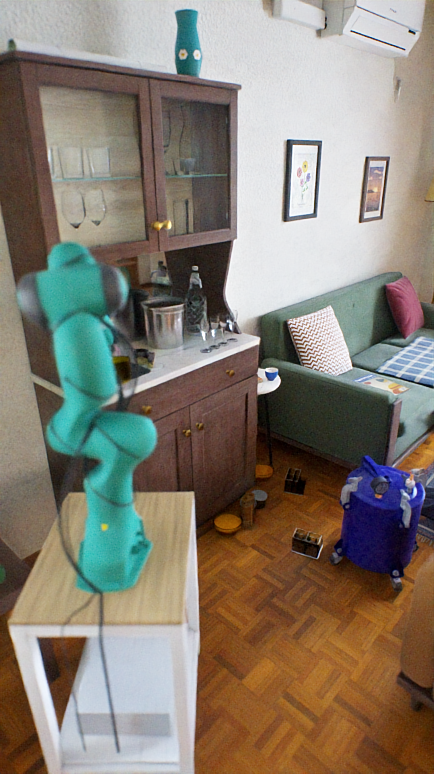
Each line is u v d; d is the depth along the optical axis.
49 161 1.429
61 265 1.031
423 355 3.198
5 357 1.787
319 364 2.743
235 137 1.938
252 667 1.693
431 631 1.346
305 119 2.666
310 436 2.663
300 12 2.332
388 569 1.982
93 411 1.096
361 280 3.662
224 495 2.353
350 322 3.279
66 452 1.110
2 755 1.451
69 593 1.125
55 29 1.603
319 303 3.012
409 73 3.343
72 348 0.942
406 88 3.369
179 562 1.208
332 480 2.691
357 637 1.793
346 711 1.551
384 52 2.913
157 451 1.919
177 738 1.224
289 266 2.934
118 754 1.312
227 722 1.526
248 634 1.813
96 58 1.551
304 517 2.411
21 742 1.483
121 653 1.474
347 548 2.066
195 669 1.545
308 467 2.811
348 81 2.857
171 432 1.959
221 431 2.194
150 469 1.918
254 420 2.365
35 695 1.160
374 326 3.546
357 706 1.565
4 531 1.987
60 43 1.626
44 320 0.975
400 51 2.938
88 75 1.440
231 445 2.282
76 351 0.945
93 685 1.384
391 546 1.939
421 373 2.924
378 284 3.517
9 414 1.861
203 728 1.511
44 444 2.012
